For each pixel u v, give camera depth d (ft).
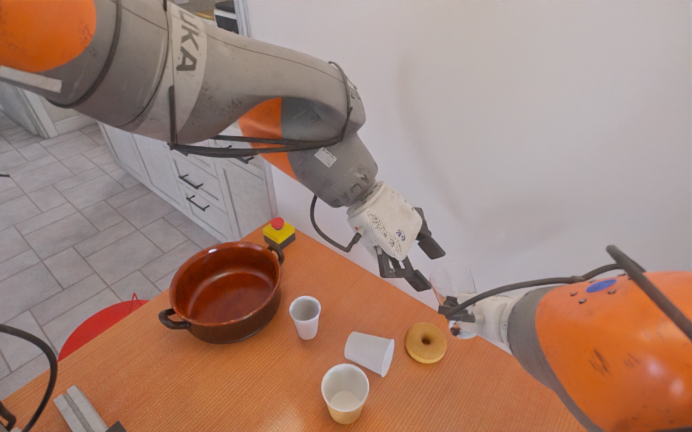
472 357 2.740
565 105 1.703
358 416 2.404
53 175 8.639
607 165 1.719
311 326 2.708
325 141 1.523
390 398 2.504
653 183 1.640
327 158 1.594
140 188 8.266
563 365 0.925
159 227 7.258
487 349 2.791
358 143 1.686
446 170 2.296
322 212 3.380
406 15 1.961
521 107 1.829
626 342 0.756
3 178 8.526
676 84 1.428
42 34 0.813
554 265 2.156
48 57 0.848
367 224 1.729
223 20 4.131
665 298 0.605
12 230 7.155
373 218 1.729
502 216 2.210
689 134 1.479
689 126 1.466
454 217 2.444
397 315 3.020
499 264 2.405
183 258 6.619
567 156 1.810
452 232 2.520
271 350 2.770
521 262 2.290
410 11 1.936
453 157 2.218
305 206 3.508
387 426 2.368
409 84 2.156
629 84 1.518
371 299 3.142
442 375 2.632
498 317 1.381
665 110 1.488
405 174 2.523
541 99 1.754
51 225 7.277
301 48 2.541
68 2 0.835
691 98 1.421
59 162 9.084
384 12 2.030
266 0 2.521
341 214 3.213
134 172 7.795
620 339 0.768
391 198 1.837
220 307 3.032
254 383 2.576
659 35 1.389
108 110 1.058
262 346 2.795
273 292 2.764
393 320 2.982
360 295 3.174
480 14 1.735
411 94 2.181
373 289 3.225
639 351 0.733
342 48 2.326
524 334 1.145
